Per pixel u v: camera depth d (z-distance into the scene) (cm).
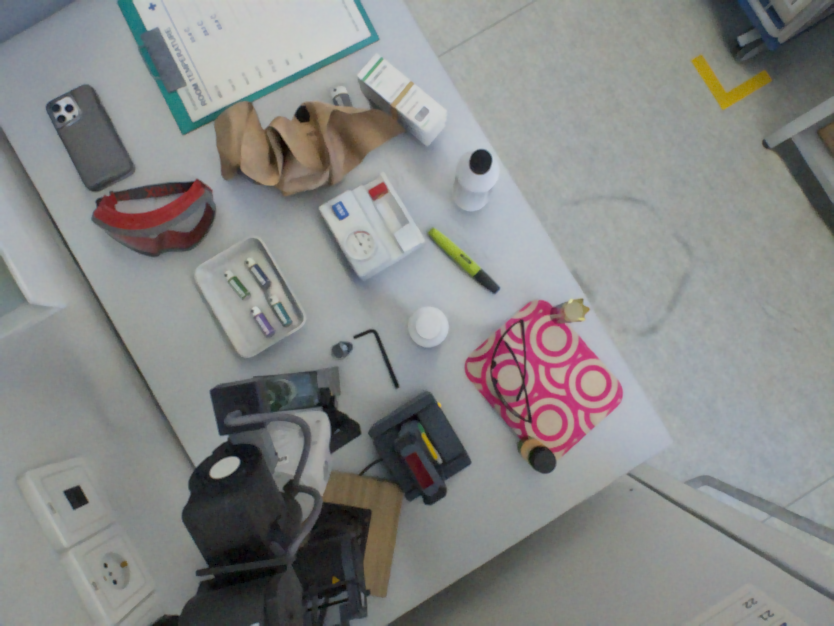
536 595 80.4
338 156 76.3
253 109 67.3
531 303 75.9
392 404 75.1
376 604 73.4
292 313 75.3
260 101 77.4
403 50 78.2
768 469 165.0
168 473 71.7
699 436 165.3
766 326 167.7
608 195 169.3
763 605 54.7
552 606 75.5
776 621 52.0
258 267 74.4
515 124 170.2
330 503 72.6
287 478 48.0
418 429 64.3
